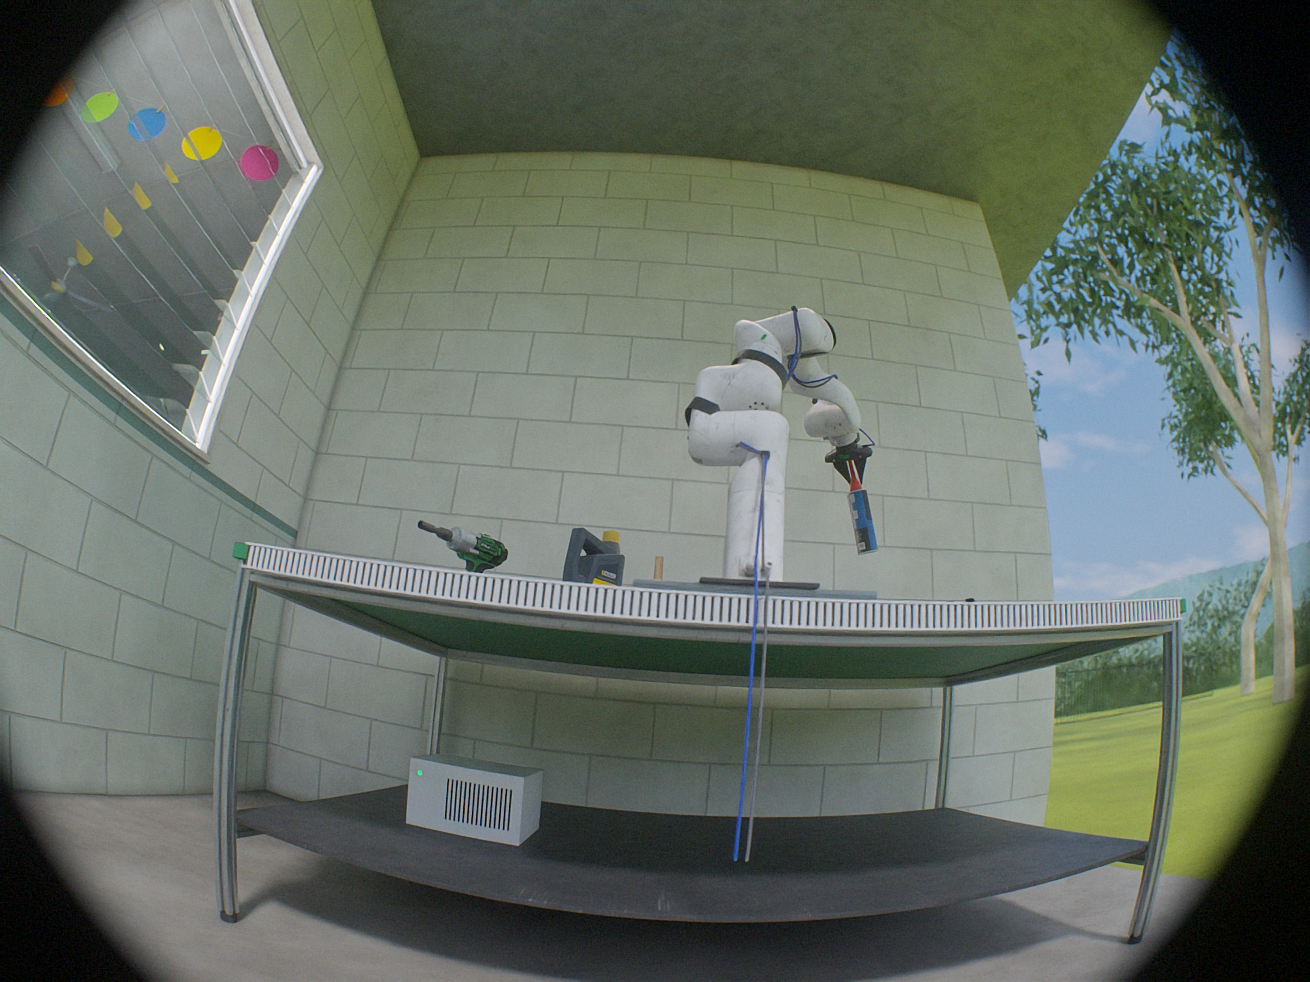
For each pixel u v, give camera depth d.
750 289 2.706
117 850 0.794
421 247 2.830
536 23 2.265
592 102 2.719
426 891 1.320
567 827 1.493
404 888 1.301
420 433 2.485
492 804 1.231
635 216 2.863
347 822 1.081
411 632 1.739
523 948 1.047
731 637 0.930
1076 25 1.675
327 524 2.355
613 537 1.708
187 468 1.609
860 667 1.639
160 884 0.755
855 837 1.443
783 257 2.772
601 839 1.380
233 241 3.304
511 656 2.078
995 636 0.909
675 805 1.996
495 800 1.234
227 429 1.815
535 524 2.351
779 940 1.176
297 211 2.056
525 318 2.664
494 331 2.644
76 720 1.030
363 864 0.836
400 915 1.097
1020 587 2.229
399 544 2.327
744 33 2.251
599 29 2.296
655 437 2.465
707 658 1.555
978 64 2.108
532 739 2.081
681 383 2.545
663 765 2.047
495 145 3.007
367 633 2.207
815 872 1.081
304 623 2.215
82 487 1.133
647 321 2.649
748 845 0.760
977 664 1.589
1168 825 0.737
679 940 1.187
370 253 2.724
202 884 0.861
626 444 2.456
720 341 2.612
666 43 2.352
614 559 1.661
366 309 2.710
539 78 2.579
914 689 2.112
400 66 2.458
